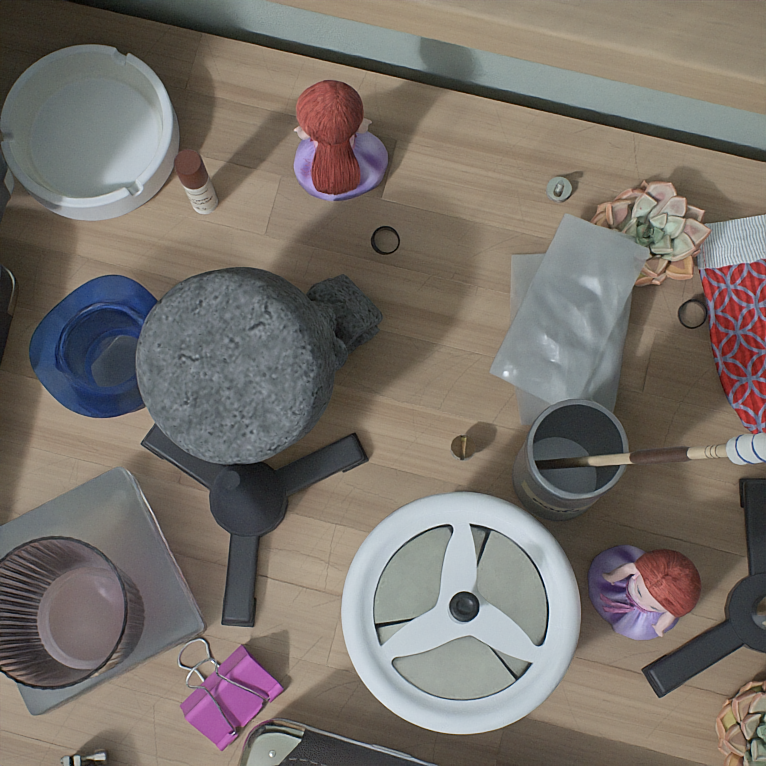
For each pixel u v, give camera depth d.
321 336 0.739
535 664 0.714
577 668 0.803
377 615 0.725
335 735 0.767
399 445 0.832
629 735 0.795
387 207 0.863
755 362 0.834
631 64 0.393
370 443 0.832
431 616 0.721
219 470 0.819
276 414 0.731
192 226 0.862
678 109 0.860
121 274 0.856
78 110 0.870
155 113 0.868
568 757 0.793
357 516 0.823
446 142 0.871
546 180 0.865
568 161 0.868
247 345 0.729
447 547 0.728
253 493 0.756
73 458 0.833
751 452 0.604
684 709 0.797
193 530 0.823
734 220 0.853
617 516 0.821
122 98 0.872
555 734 0.795
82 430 0.836
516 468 0.794
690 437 0.830
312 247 0.858
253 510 0.772
